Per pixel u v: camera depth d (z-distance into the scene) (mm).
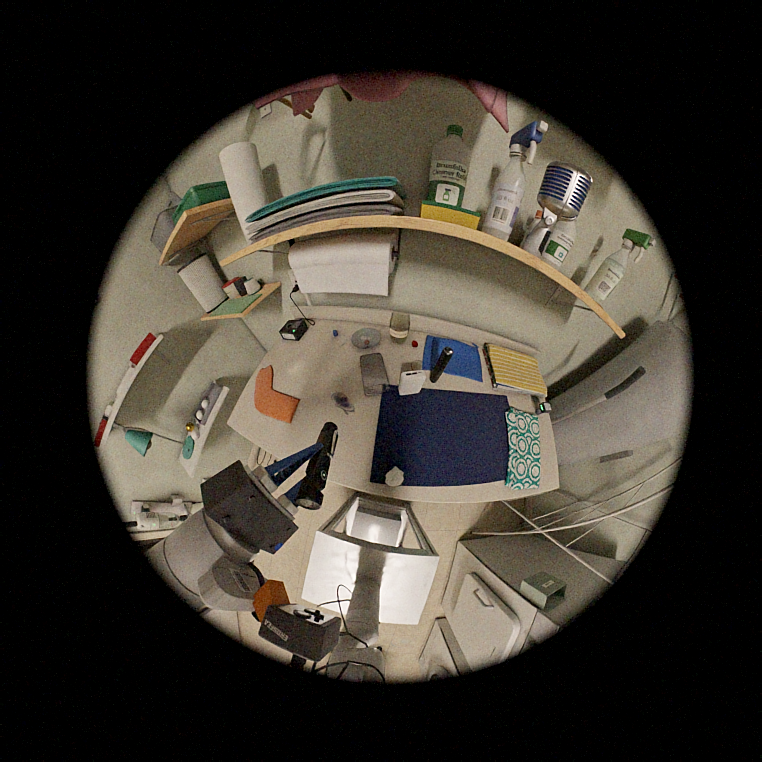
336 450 337
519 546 415
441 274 397
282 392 415
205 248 255
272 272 443
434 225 143
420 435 364
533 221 148
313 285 332
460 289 422
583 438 320
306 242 246
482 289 396
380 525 639
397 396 423
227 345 658
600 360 354
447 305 489
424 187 191
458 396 428
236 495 57
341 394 423
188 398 397
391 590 190
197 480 359
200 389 483
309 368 470
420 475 308
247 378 885
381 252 245
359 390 433
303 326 547
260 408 370
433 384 452
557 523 381
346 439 354
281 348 520
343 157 128
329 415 387
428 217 154
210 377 554
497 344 530
